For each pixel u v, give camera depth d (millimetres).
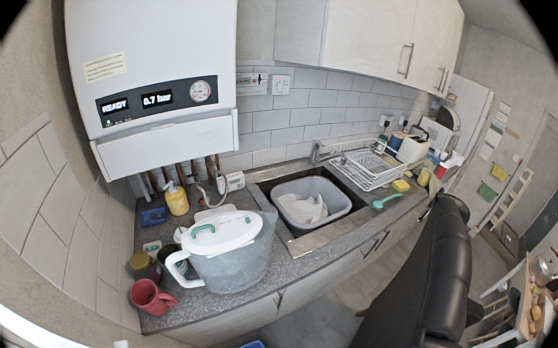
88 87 260
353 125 1168
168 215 716
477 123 1264
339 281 1169
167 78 350
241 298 497
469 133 1381
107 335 231
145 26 253
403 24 478
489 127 1387
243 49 622
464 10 833
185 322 420
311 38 474
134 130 399
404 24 480
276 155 1028
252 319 787
